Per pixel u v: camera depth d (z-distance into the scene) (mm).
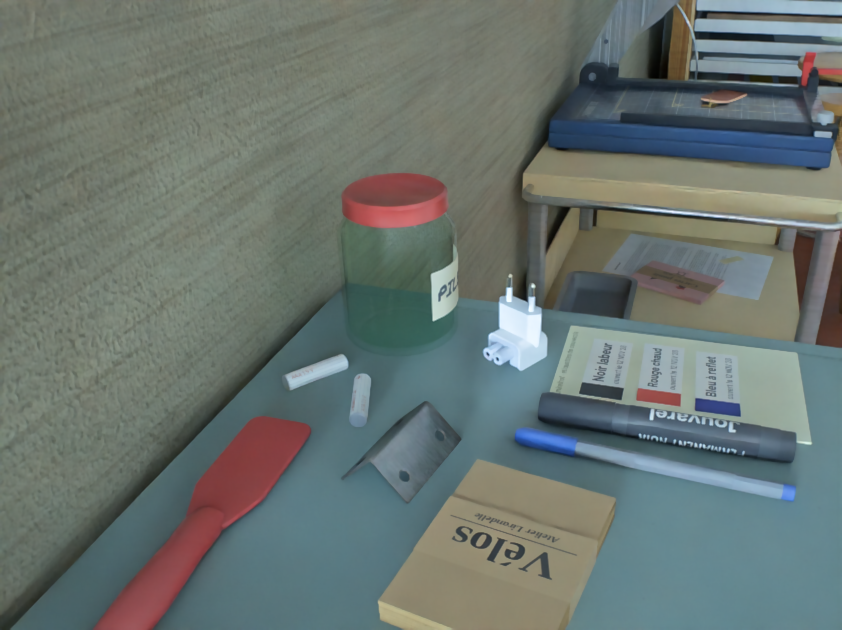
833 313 2394
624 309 1405
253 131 516
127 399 433
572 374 511
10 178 339
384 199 509
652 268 1569
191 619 350
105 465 422
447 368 525
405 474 433
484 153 1044
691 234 1723
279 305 580
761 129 1174
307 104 579
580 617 344
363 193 520
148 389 449
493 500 393
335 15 601
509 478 407
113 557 385
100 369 409
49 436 381
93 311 399
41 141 352
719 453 438
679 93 1394
